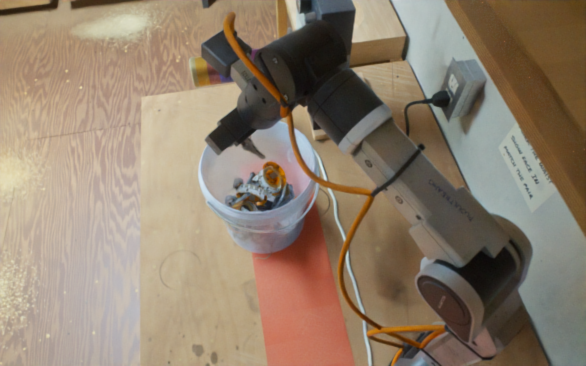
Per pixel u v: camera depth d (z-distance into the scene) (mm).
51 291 1700
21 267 1755
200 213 882
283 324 759
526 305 777
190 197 902
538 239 712
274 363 724
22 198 1932
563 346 691
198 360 729
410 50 1113
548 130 377
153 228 864
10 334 1612
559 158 360
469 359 445
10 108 2225
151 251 838
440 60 957
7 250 1796
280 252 832
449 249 349
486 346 400
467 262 346
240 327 758
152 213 883
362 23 1113
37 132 2137
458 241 351
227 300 784
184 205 892
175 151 967
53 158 2050
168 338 749
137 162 2032
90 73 2357
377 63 1187
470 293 345
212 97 1054
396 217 872
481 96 815
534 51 428
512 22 452
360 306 771
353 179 922
